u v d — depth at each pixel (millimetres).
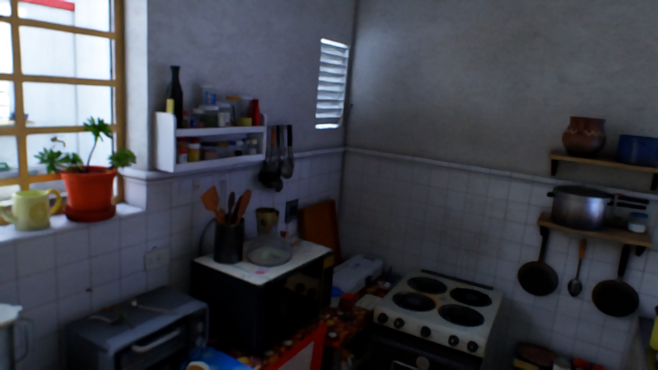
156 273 1758
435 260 2684
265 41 2081
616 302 2176
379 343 2151
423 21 2535
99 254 1533
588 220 2021
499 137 2410
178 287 1871
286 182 2410
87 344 1358
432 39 2523
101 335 1372
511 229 2435
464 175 2526
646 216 2053
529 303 2439
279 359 1751
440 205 2621
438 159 2598
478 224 2523
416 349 1991
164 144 1619
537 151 2324
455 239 2602
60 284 1433
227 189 2023
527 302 2443
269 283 1622
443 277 2506
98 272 1541
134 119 1644
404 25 2595
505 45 2334
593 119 2006
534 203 2358
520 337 2488
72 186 1444
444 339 1972
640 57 2051
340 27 2620
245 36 1964
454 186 2564
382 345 2145
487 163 2460
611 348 2265
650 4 2007
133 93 1628
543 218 2199
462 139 2512
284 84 2259
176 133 1601
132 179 1673
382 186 2796
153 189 1677
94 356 1347
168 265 1804
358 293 2533
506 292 2494
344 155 2905
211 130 1743
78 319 1449
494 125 2415
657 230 2100
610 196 2034
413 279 2462
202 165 1734
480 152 2472
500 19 2330
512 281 2470
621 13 2065
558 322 2376
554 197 2149
